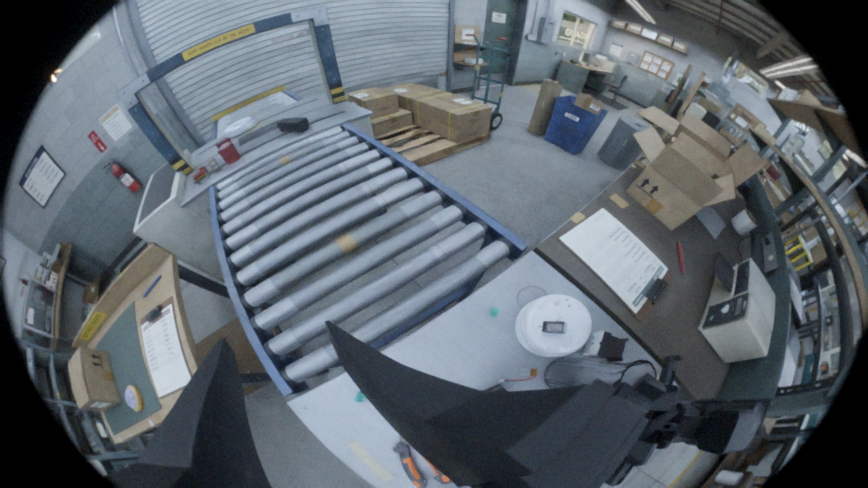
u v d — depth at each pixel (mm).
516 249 572
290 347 390
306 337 403
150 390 242
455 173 1895
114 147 676
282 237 541
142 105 301
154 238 578
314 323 411
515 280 469
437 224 550
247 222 573
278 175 671
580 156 2148
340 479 659
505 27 2229
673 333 380
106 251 1081
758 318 219
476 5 1590
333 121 849
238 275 459
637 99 3886
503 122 2468
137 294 406
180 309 416
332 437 283
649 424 106
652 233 543
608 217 562
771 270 337
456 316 429
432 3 1368
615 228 542
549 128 2110
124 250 1325
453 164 1962
